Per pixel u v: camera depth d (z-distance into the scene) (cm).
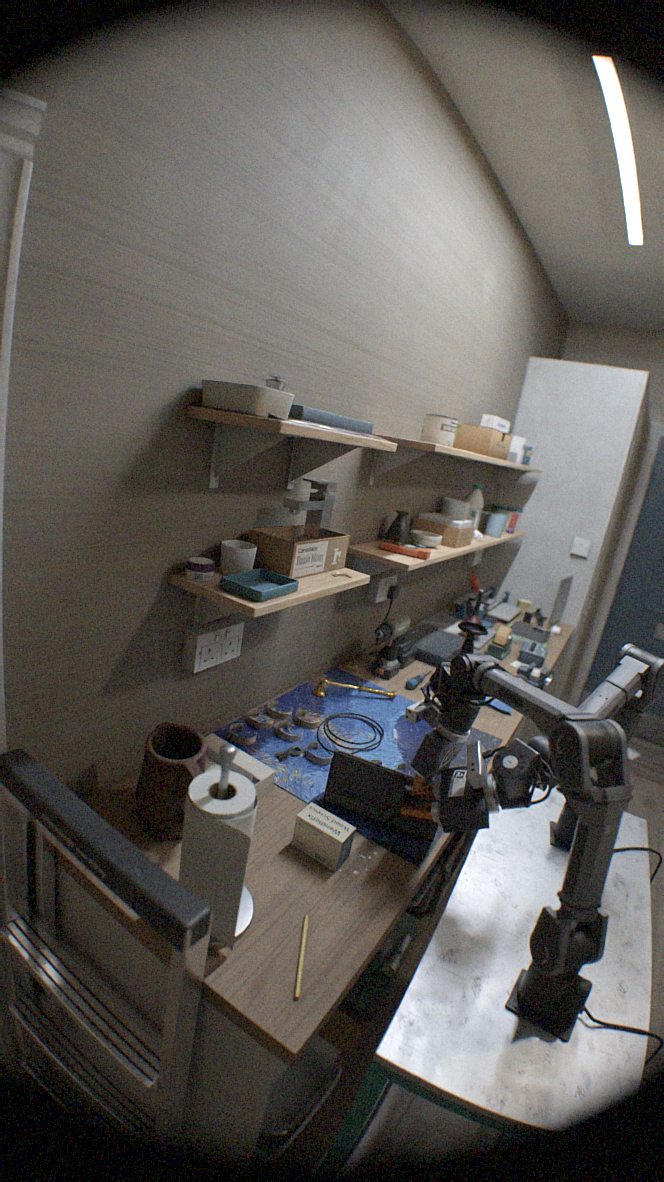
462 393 203.5
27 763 75.2
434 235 149.2
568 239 213.3
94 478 81.2
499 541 232.9
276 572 111.5
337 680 164.5
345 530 155.3
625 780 63.9
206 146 78.1
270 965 71.0
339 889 87.0
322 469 135.4
